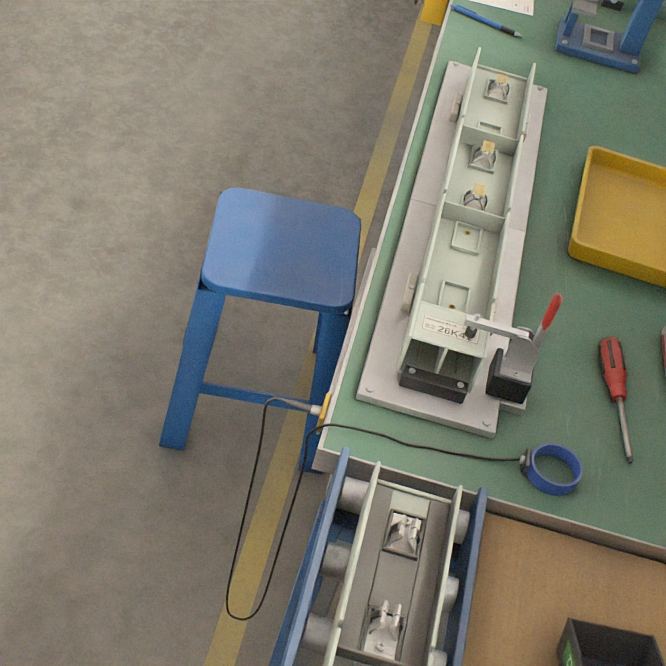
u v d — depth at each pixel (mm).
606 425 1379
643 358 1473
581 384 1419
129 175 2743
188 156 2834
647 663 1154
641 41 1949
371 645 1072
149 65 3068
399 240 1524
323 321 1955
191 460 2201
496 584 1216
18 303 2395
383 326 1404
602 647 1166
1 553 1989
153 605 1975
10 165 2687
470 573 1170
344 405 1323
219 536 2096
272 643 1968
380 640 1078
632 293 1558
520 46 1953
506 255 1542
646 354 1479
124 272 2516
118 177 2730
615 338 1450
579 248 1566
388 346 1382
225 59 3154
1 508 2051
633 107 1886
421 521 1185
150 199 2697
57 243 2539
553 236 1611
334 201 2820
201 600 1999
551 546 1264
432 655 1042
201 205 2717
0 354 2292
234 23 3287
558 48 1957
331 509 1192
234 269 1944
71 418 2216
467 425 1321
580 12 1938
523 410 1355
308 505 2180
